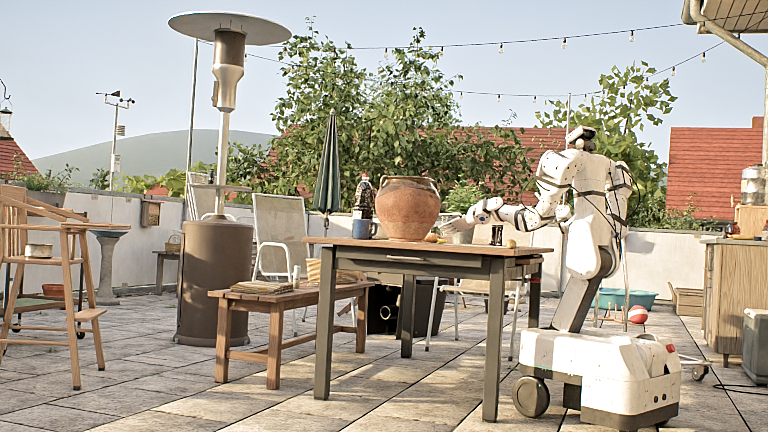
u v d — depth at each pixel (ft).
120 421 9.436
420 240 11.283
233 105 16.207
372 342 17.451
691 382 14.435
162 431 9.115
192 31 16.893
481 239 18.343
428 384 12.966
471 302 29.277
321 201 34.706
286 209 20.092
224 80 16.092
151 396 10.877
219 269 15.525
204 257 15.497
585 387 10.210
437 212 11.218
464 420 10.553
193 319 15.517
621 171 11.540
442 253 10.646
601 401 10.030
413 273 10.947
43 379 11.482
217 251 15.512
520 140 53.689
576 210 11.200
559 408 11.635
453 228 12.589
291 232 20.023
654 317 27.220
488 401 10.495
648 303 29.443
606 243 11.167
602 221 11.143
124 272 24.368
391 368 14.277
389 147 53.510
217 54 16.045
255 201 19.441
